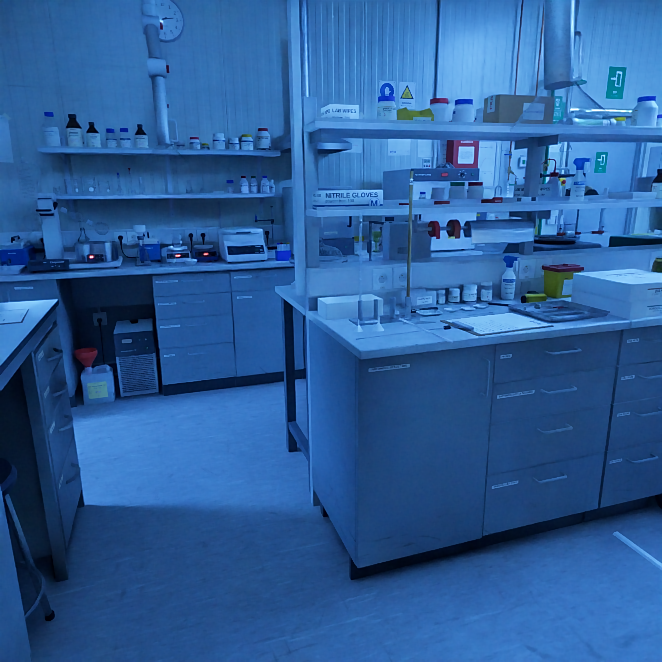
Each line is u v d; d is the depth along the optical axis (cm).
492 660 158.4
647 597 182.3
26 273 319.6
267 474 262.3
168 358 352.9
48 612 174.4
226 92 390.7
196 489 250.0
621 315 195.5
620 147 521.7
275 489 249.0
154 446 292.9
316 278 203.9
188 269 340.1
